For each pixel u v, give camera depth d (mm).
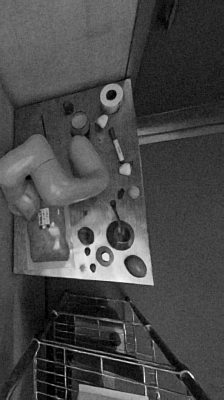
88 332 1053
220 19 765
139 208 789
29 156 534
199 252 1290
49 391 1497
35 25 713
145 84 1068
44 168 515
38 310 1353
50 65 865
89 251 816
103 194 851
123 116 872
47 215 856
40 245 850
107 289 1459
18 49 801
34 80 943
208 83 1049
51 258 841
